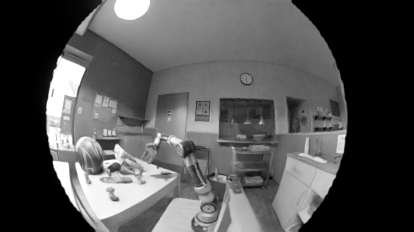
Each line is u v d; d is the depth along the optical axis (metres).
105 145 1.590
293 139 1.133
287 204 0.416
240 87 2.186
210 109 2.329
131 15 0.450
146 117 2.948
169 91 2.784
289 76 1.742
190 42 1.818
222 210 0.166
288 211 0.323
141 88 2.736
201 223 0.298
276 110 1.844
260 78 2.041
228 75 2.310
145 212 0.748
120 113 2.073
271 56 1.701
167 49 2.036
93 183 0.259
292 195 0.424
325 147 0.320
